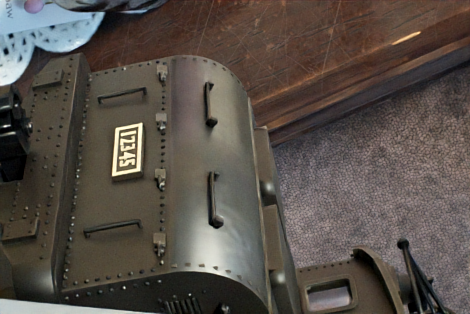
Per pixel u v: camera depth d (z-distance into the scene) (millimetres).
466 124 1198
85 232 89
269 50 452
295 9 445
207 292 85
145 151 98
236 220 91
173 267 84
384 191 1250
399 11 427
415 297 109
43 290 82
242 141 103
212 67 110
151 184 93
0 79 510
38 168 94
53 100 103
